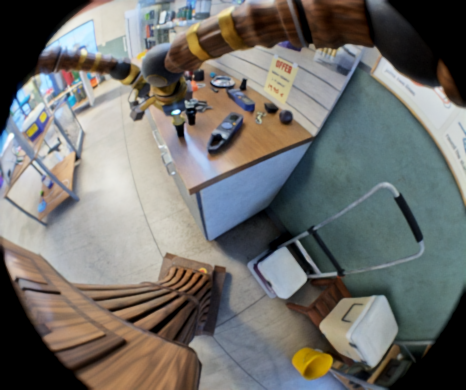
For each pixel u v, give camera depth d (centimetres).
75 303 7.6
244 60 71.2
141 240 113.0
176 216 128.5
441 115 13.0
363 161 50.2
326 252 69.6
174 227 123.7
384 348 30.2
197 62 14.0
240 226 133.0
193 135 52.6
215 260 116.5
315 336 90.5
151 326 15.5
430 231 27.9
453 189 16.1
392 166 39.2
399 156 35.1
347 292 80.8
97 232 106.0
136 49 151.8
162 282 58.3
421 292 29.6
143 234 115.8
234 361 76.2
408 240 38.9
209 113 60.4
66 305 5.5
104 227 110.0
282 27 7.4
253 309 101.2
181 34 10.8
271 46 10.3
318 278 111.5
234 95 64.9
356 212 62.6
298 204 99.9
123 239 109.7
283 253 97.3
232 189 60.9
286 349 84.3
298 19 5.9
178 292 47.6
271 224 137.8
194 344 80.2
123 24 158.4
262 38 8.9
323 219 85.0
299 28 6.7
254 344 86.0
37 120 44.8
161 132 51.7
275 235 133.3
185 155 47.8
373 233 56.5
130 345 7.1
